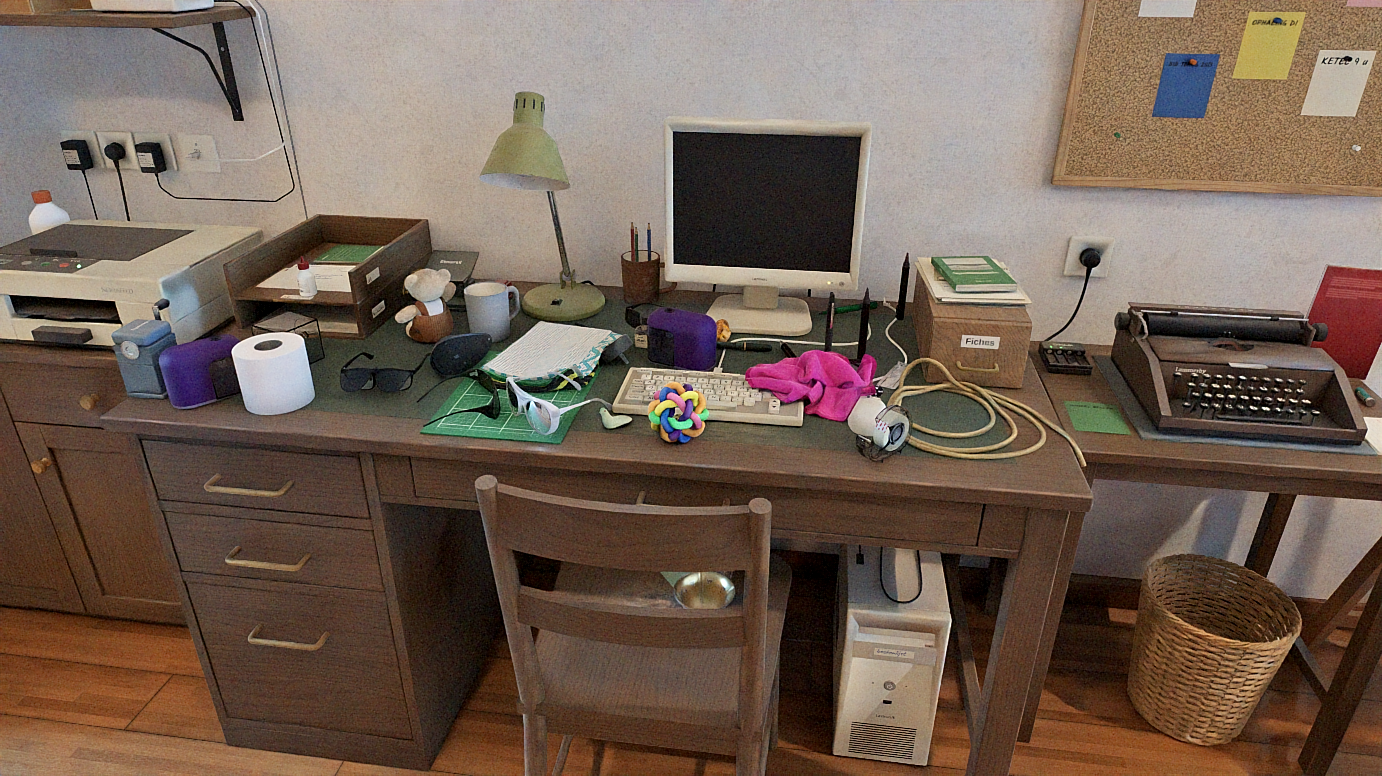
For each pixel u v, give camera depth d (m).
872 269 1.858
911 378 1.533
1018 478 1.252
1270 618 1.877
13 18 1.619
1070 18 1.598
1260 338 1.616
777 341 1.672
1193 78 1.599
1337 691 1.619
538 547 1.057
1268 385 1.530
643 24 1.710
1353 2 1.513
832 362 1.459
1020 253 1.797
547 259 1.956
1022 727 1.753
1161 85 1.612
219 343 1.435
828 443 1.337
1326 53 1.552
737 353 1.624
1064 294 1.821
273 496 1.403
